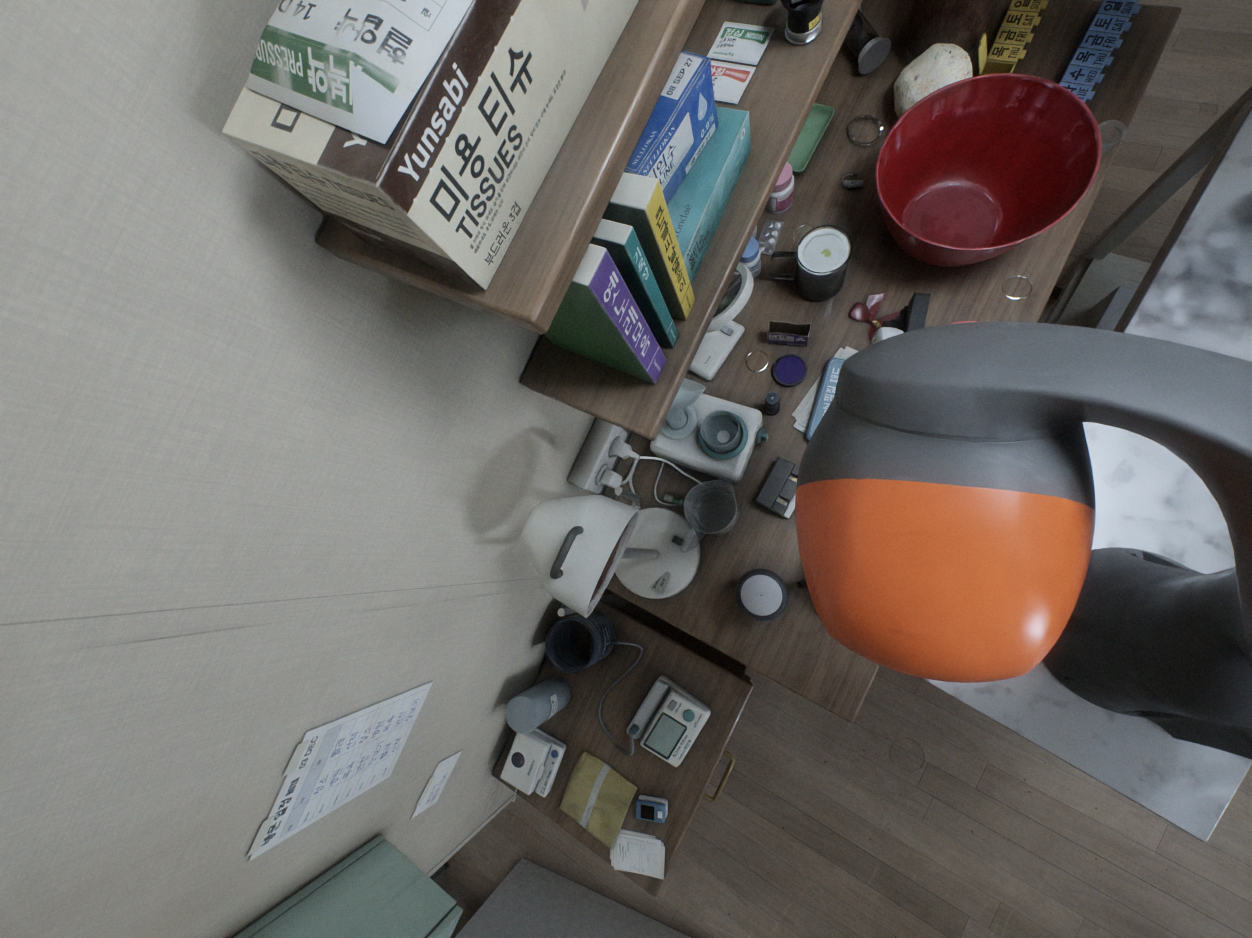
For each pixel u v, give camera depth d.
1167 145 1.444
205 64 0.253
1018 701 0.772
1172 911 1.203
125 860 0.398
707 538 0.919
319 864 0.648
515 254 0.282
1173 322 0.788
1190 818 0.697
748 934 1.447
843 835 1.417
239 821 0.491
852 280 0.914
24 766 0.310
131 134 0.240
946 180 0.883
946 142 0.844
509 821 1.696
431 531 0.569
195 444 0.320
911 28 0.881
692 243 0.509
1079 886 1.257
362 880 0.673
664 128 0.446
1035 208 0.798
